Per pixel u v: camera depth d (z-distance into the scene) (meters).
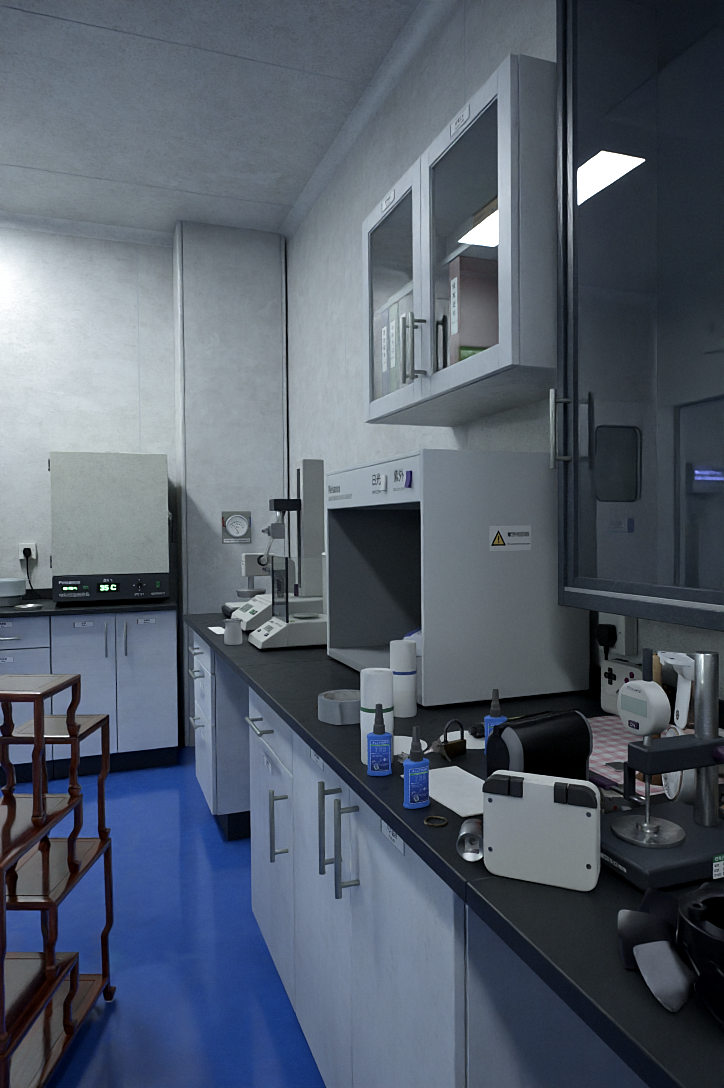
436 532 1.534
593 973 0.629
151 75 2.770
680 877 0.766
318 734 1.364
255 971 2.035
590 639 1.721
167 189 3.702
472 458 1.560
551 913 0.727
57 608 3.594
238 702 2.886
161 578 3.775
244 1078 1.640
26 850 1.451
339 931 1.363
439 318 2.059
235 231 4.176
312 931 1.536
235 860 2.716
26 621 3.509
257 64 2.710
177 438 4.221
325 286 3.604
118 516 3.695
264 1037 1.771
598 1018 0.586
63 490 3.603
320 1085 1.617
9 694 1.521
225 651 2.293
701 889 0.674
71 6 2.401
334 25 2.504
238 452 4.206
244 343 4.206
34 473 4.071
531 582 1.618
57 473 3.592
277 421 4.283
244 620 2.703
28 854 1.813
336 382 3.468
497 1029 0.948
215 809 2.864
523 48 1.943
